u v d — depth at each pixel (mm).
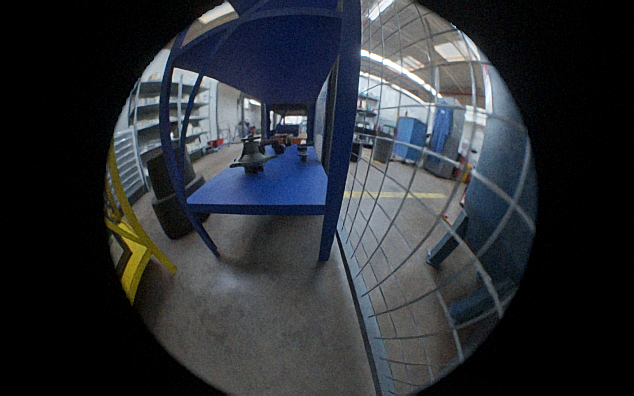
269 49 134
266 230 471
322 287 299
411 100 2867
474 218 165
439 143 1514
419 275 302
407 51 1682
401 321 179
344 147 189
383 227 536
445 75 1682
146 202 372
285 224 515
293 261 368
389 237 480
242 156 315
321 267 358
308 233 484
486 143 107
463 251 336
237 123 7699
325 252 348
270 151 723
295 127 1361
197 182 405
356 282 222
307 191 294
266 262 348
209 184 294
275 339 149
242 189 281
